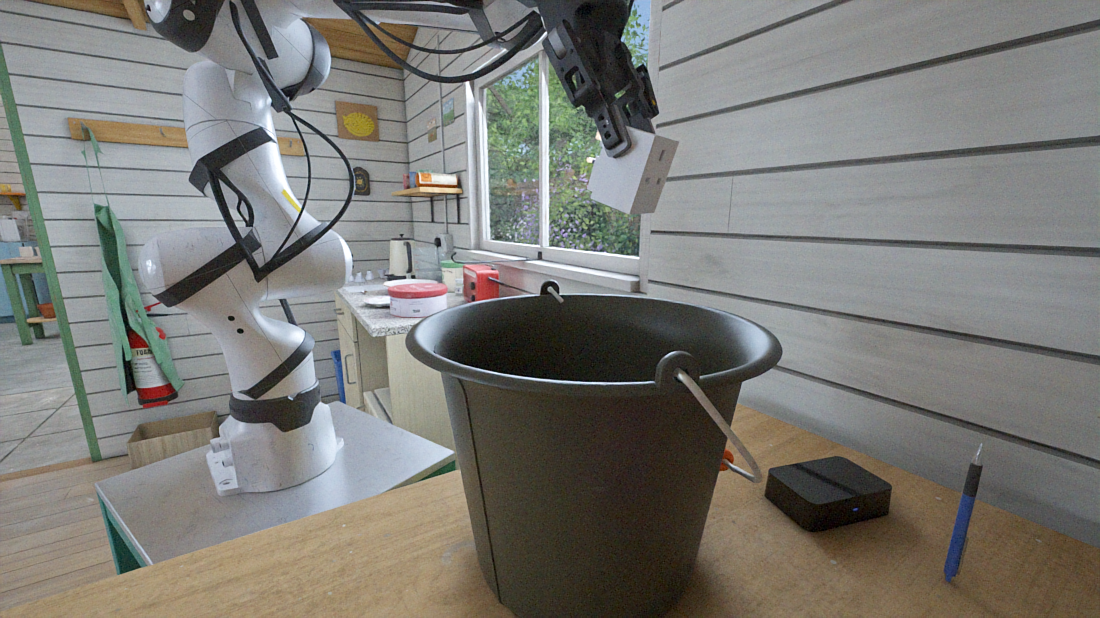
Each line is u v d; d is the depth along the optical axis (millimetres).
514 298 529
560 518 312
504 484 322
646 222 1069
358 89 2537
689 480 322
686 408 292
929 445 638
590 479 297
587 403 273
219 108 607
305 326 2616
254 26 577
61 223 2000
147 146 2106
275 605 380
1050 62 501
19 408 2813
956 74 569
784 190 775
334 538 459
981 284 571
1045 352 532
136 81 2045
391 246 2255
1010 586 408
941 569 427
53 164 1955
